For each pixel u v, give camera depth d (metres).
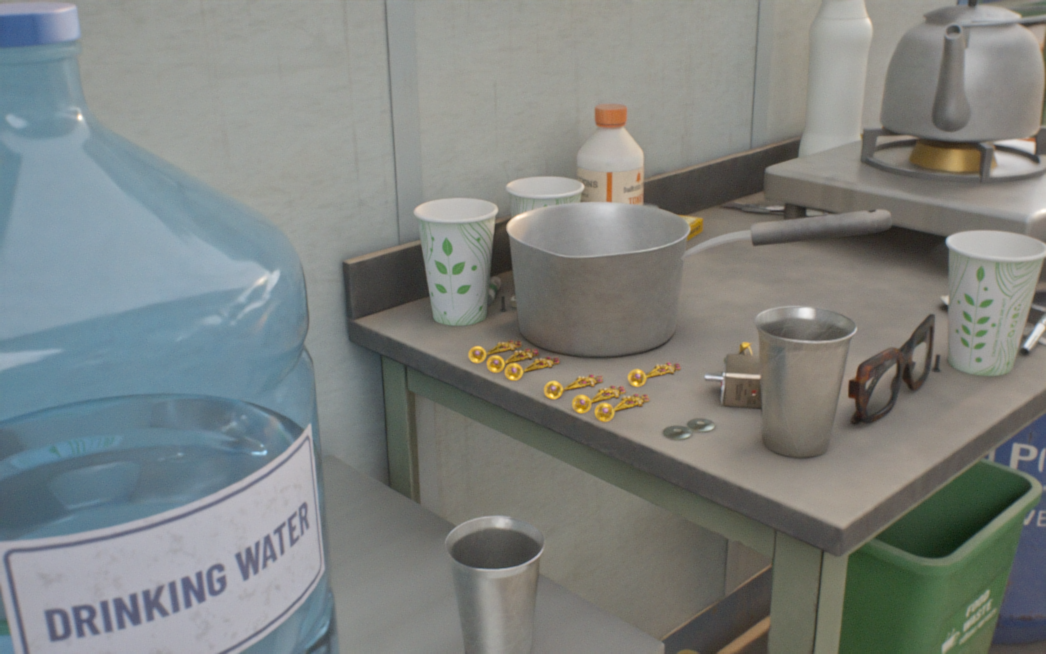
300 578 0.658
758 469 0.826
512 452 1.361
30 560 0.549
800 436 0.831
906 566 1.327
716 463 0.835
